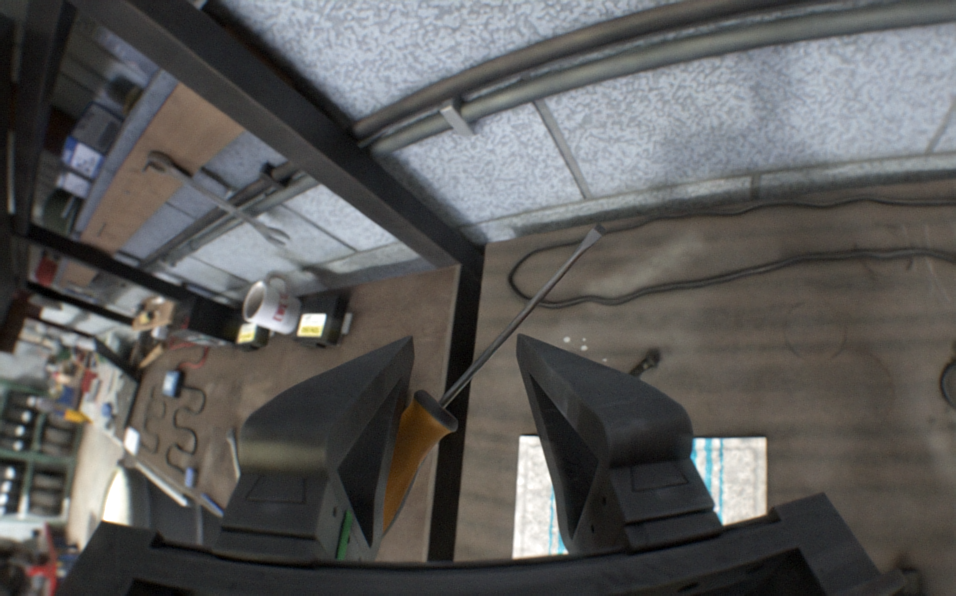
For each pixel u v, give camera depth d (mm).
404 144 413
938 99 247
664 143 399
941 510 213
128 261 840
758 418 323
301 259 772
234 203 542
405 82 353
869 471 257
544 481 397
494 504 418
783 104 314
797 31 225
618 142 409
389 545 471
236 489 62
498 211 566
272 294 682
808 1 204
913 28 200
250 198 534
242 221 588
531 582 54
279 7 265
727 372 352
